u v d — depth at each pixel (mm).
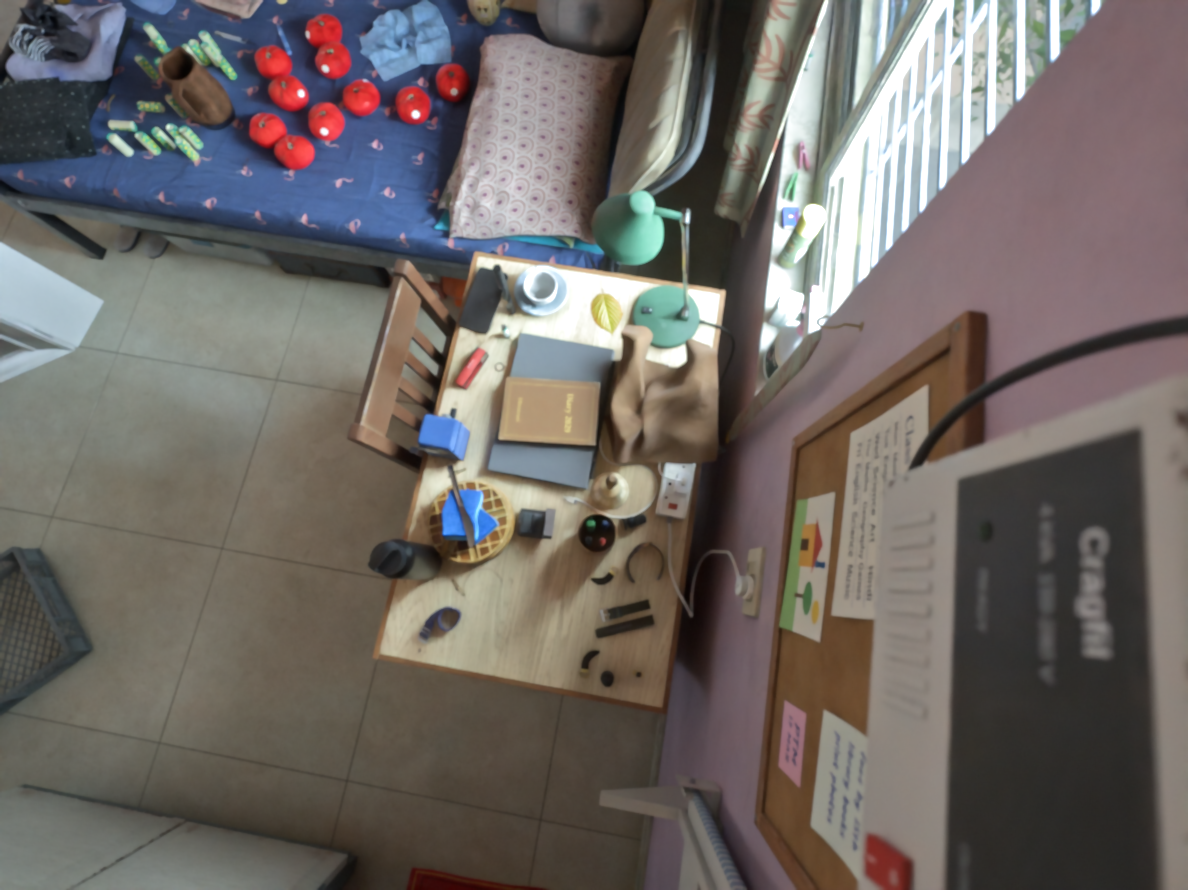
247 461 1982
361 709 1796
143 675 1822
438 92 1780
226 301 2123
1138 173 330
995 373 429
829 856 535
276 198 1693
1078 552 203
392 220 1671
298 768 1758
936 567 289
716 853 764
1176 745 160
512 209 1563
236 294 2129
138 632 1852
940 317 523
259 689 1811
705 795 1069
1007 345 421
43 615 1859
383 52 1791
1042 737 204
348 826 1720
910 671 297
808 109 1432
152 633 1851
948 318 509
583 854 1700
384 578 1890
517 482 1272
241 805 1735
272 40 1829
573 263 1651
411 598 1215
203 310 2115
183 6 1863
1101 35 379
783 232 1352
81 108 1703
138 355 2075
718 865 742
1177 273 295
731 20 2412
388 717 1790
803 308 1094
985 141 498
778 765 703
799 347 827
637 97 1412
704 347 1232
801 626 704
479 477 1275
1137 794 167
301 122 1757
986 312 453
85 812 1571
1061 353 311
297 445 1994
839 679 577
